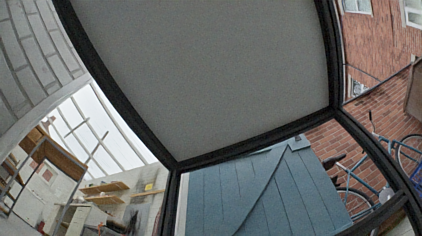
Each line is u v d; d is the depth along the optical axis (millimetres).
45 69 351
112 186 2544
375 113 1365
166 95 549
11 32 194
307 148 944
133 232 1683
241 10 397
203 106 574
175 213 536
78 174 1314
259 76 511
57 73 403
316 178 741
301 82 518
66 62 452
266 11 394
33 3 263
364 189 901
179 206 895
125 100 538
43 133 1009
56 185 3085
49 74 367
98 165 3121
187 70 501
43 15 329
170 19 412
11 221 447
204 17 411
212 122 612
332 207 558
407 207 124
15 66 228
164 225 467
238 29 429
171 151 699
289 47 451
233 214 725
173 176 664
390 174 225
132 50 458
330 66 458
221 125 620
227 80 520
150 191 2283
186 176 1109
